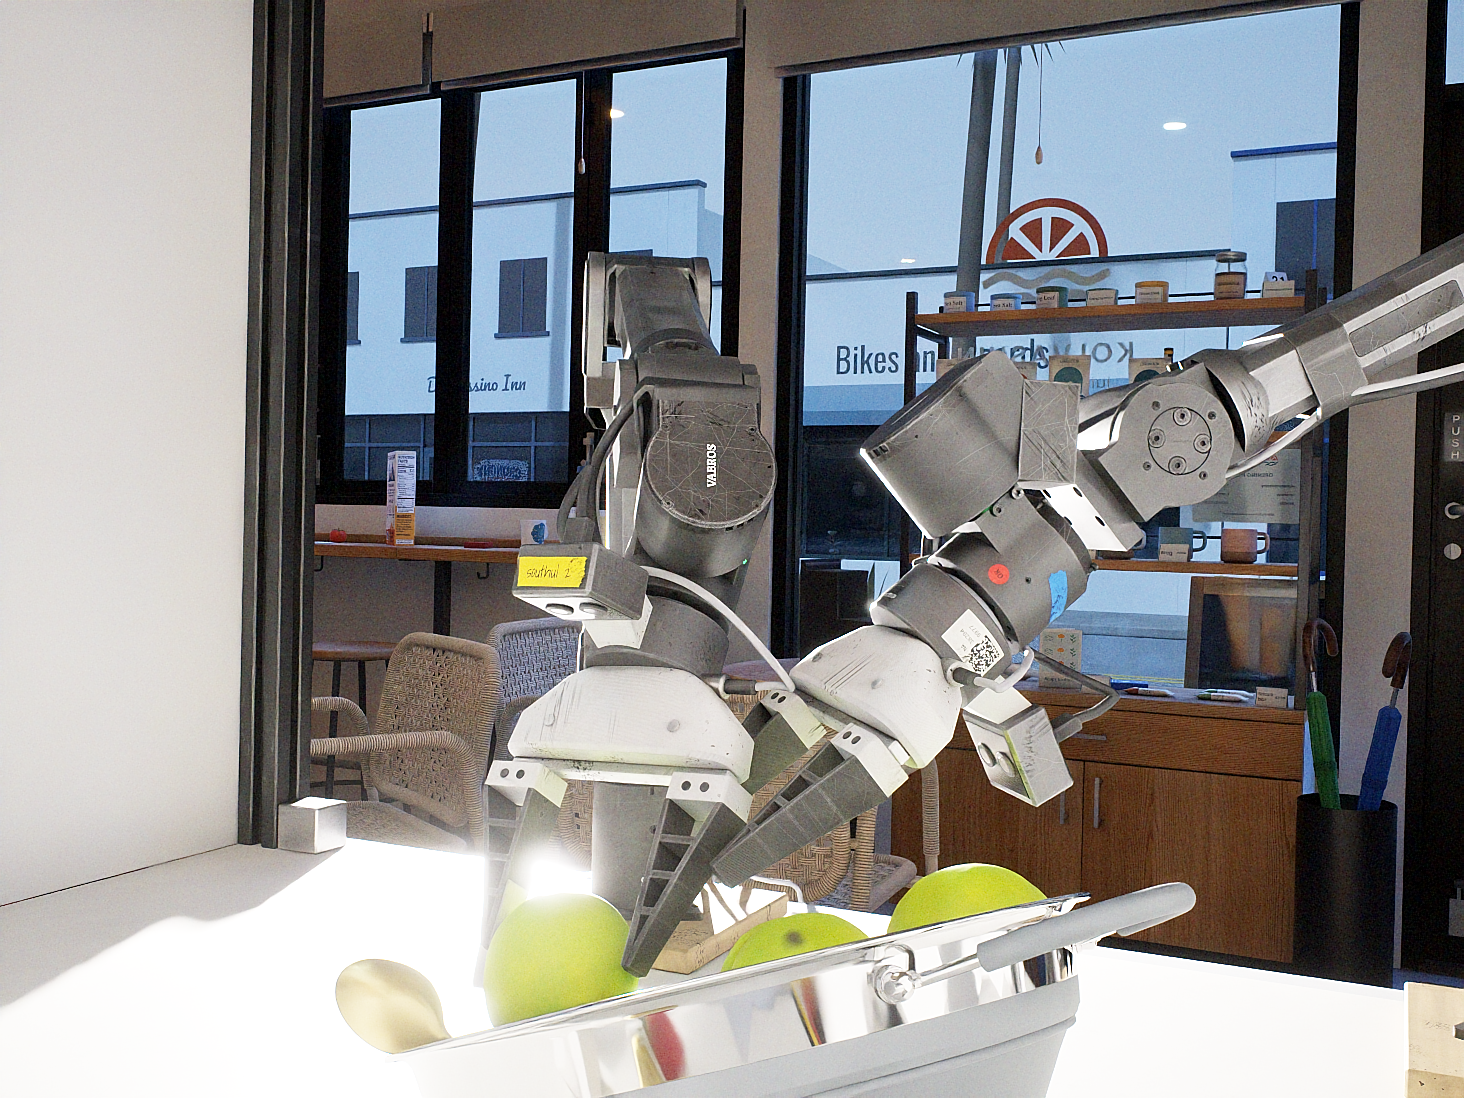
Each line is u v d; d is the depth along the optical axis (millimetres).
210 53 1093
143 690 1050
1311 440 3256
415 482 4568
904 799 3675
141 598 1047
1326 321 660
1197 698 3448
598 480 659
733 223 4314
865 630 657
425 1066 497
